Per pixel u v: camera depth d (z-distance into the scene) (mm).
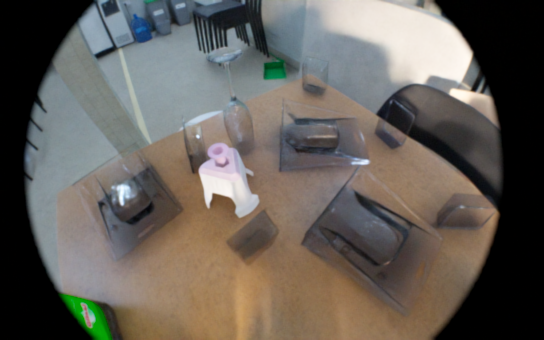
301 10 1649
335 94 591
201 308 295
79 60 675
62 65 644
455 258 301
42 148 1740
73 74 693
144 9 3247
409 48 1109
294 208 385
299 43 1888
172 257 345
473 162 477
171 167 468
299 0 1605
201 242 358
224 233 365
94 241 368
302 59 1710
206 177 339
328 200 389
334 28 1370
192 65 2391
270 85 1980
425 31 991
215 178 332
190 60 2486
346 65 1466
